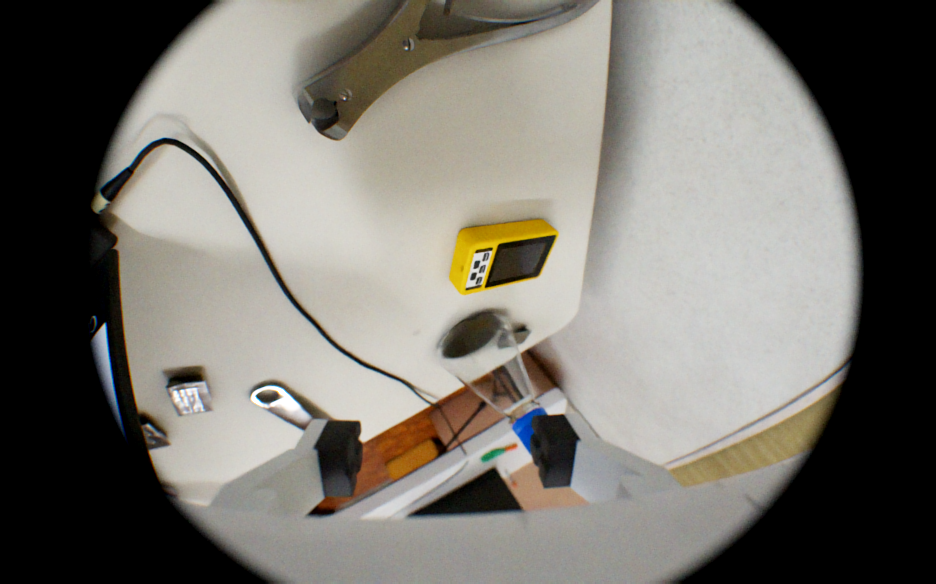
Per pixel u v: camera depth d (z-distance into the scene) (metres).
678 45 0.231
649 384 0.584
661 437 0.652
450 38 0.180
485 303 0.411
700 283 0.352
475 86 0.223
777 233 0.243
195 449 0.325
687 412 0.512
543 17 0.197
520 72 0.232
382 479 2.909
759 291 0.287
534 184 0.315
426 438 2.699
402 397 0.468
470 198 0.288
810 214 0.210
